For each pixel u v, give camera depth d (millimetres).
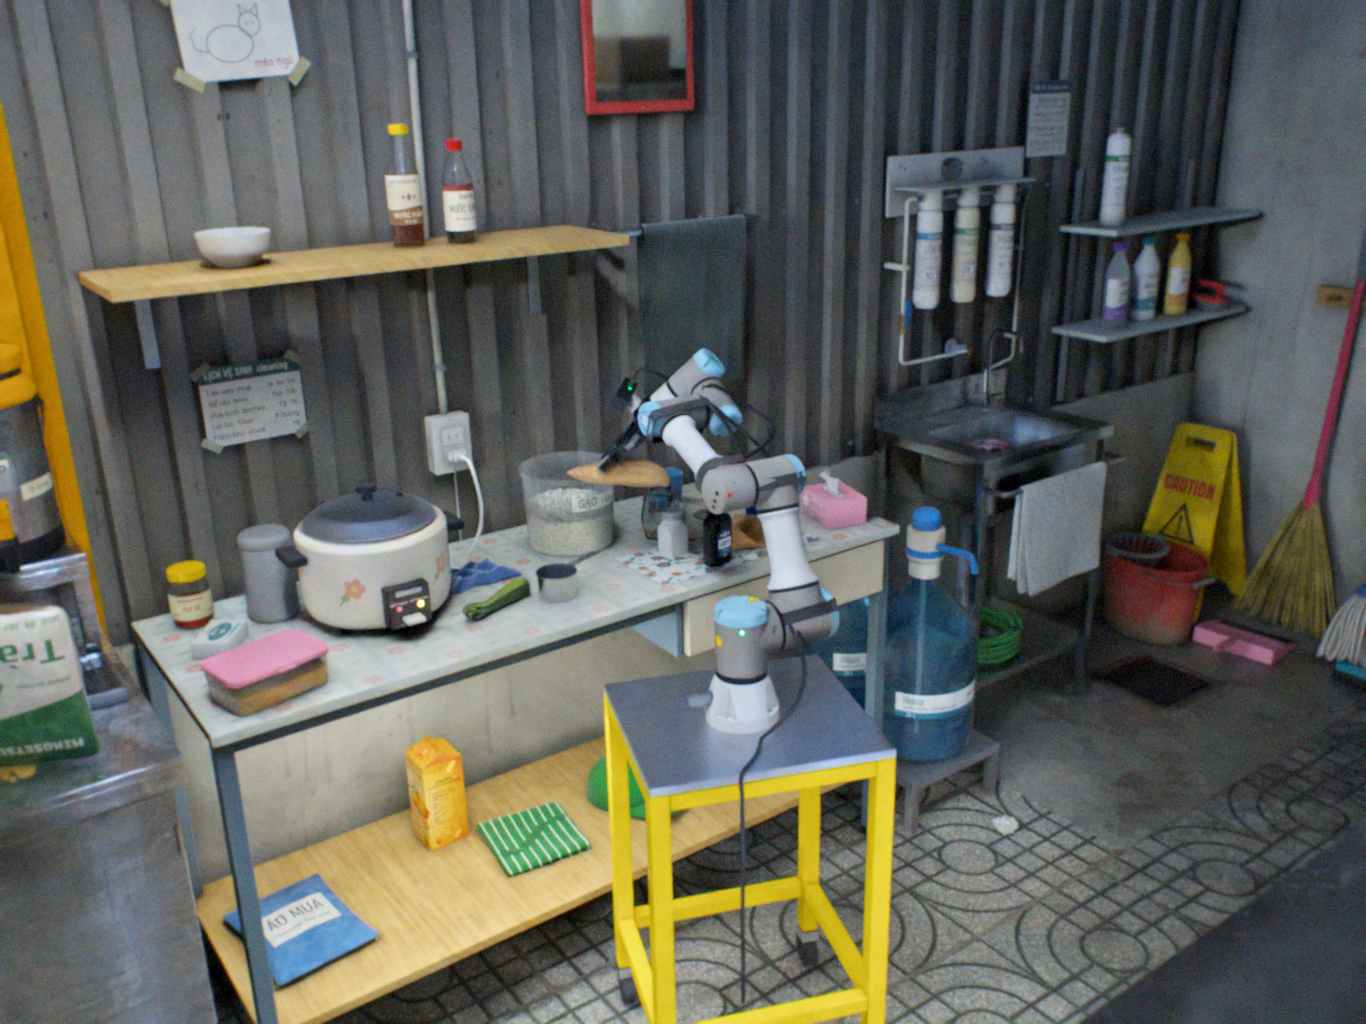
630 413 2817
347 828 2662
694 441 2086
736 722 2013
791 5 2800
